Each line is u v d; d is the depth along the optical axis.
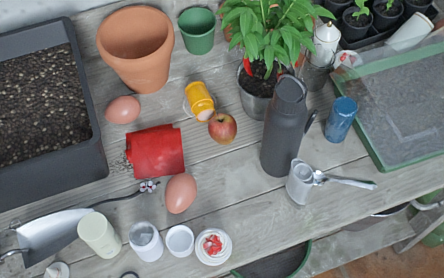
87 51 1.024
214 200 0.841
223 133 0.856
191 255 0.788
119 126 0.936
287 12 0.733
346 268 1.620
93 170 0.819
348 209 0.822
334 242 1.451
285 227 0.809
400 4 1.006
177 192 0.790
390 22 1.000
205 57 1.026
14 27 0.947
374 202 0.827
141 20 0.937
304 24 0.719
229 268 0.783
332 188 0.845
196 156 0.892
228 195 0.845
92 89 0.989
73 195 0.857
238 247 0.793
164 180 0.867
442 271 1.603
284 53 0.694
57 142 0.785
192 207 0.835
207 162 0.884
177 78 0.997
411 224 1.465
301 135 0.733
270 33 0.707
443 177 0.848
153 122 0.938
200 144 0.906
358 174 0.858
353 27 0.972
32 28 0.860
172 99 0.967
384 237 1.454
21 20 0.939
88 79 1.005
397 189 0.839
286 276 1.401
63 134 0.792
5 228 0.828
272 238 0.799
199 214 0.828
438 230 1.503
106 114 0.905
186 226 0.816
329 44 0.917
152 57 0.845
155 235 0.726
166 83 0.991
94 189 0.862
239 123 0.929
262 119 0.918
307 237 0.801
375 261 1.630
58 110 0.821
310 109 0.940
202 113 0.896
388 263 1.624
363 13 0.973
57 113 0.817
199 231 0.811
